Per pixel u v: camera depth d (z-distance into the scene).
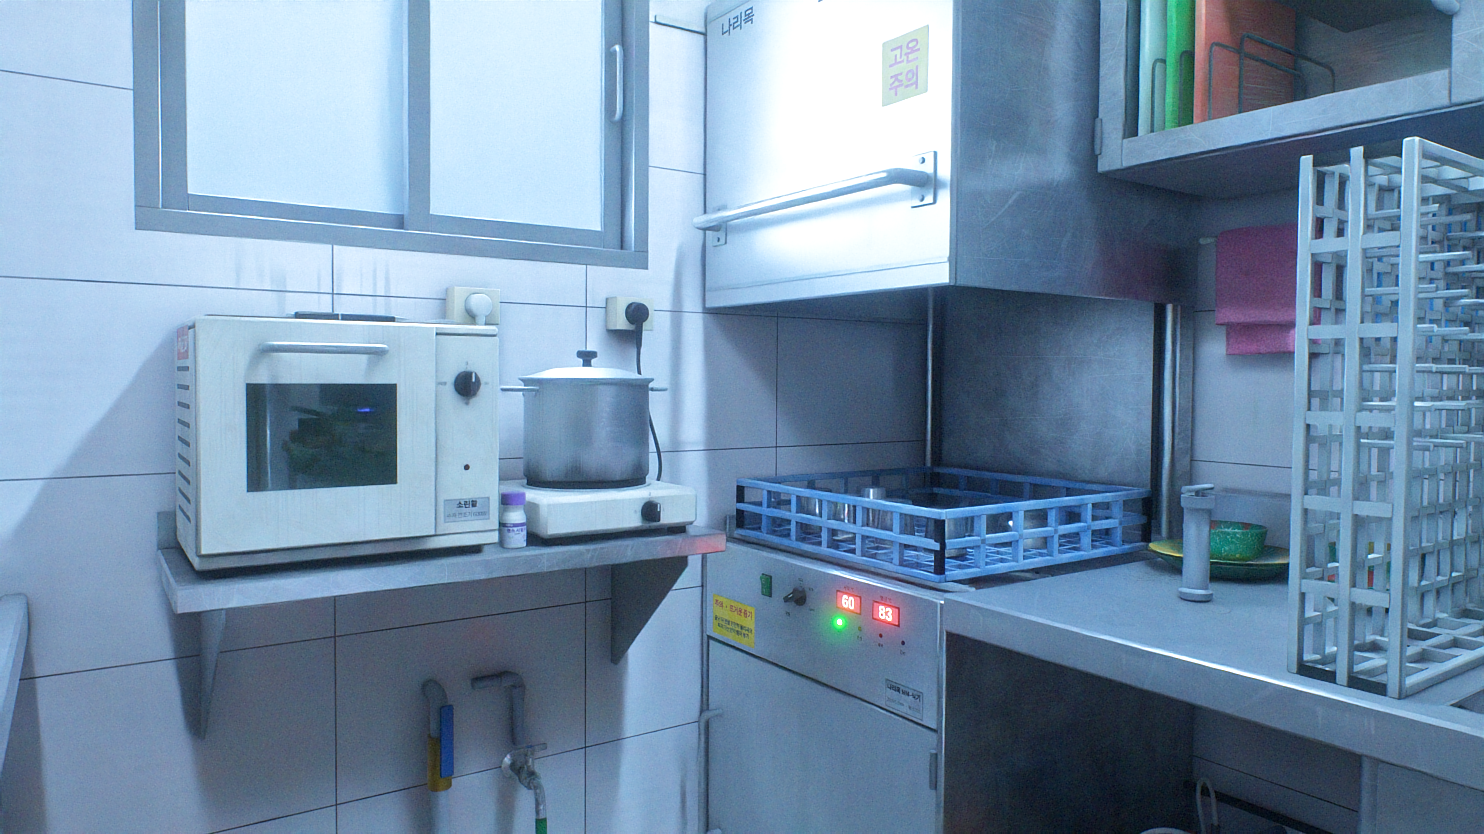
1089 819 1.463
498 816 1.562
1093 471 1.724
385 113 1.509
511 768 1.555
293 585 1.114
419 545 1.214
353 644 1.426
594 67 1.671
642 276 1.681
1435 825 0.804
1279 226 1.448
